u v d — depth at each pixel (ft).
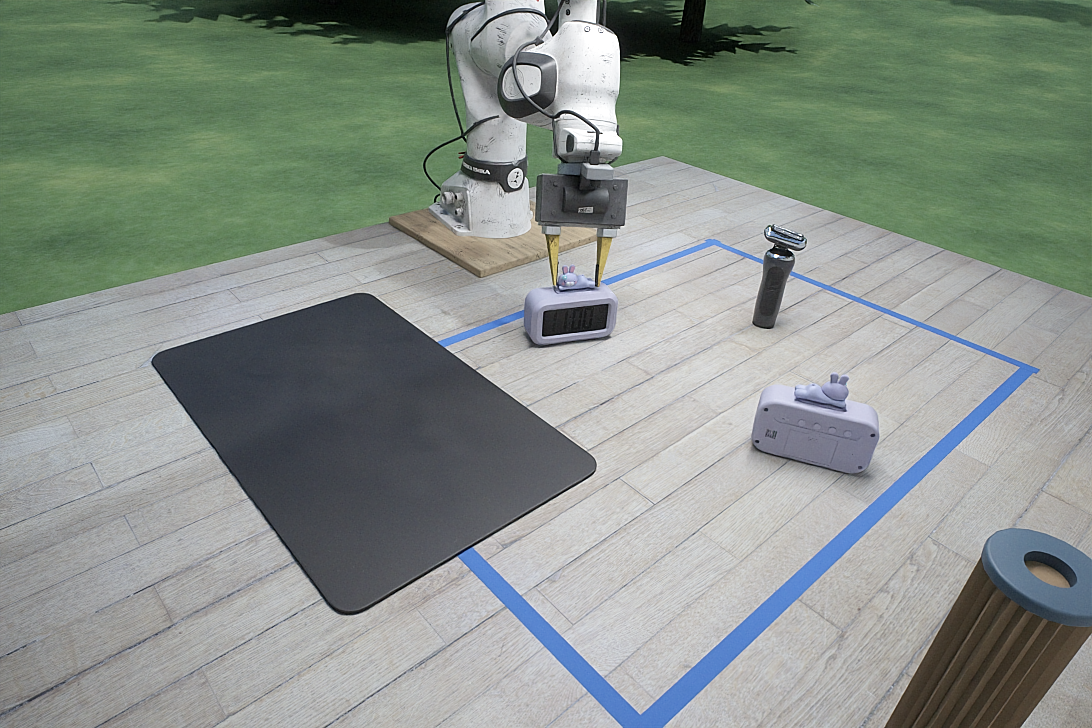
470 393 3.005
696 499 2.547
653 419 2.941
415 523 2.356
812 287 4.109
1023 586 1.233
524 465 2.632
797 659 2.011
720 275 4.183
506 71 3.205
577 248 4.410
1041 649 1.246
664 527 2.421
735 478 2.655
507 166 4.154
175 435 2.694
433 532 2.326
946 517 2.536
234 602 2.073
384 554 2.237
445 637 2.011
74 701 1.797
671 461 2.719
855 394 3.181
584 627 2.064
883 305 3.959
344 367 3.122
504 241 4.315
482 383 3.073
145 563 2.176
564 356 3.324
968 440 2.933
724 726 1.831
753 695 1.910
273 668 1.902
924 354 3.518
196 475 2.516
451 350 3.316
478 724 1.802
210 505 2.396
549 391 3.074
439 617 2.067
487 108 4.017
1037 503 2.626
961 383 3.307
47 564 2.153
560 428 2.857
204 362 3.097
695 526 2.433
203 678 1.868
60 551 2.198
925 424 3.014
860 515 2.521
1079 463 2.842
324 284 3.817
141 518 2.330
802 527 2.456
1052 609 1.195
